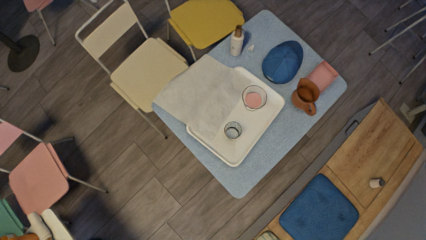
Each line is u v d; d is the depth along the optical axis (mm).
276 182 1862
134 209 1837
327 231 1331
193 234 1812
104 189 1858
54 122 1933
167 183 1863
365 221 1379
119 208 1838
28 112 1949
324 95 1177
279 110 1144
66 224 1819
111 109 1944
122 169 1878
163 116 1165
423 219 968
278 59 1122
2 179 1867
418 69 1998
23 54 1988
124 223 1823
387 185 1407
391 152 1435
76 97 1961
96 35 1239
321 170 1422
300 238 1333
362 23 2057
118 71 1494
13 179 1403
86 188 1858
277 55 1126
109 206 1840
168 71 1491
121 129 1921
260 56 1205
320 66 1195
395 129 1456
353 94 1956
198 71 1193
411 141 1445
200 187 1859
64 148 1902
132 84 1481
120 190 1857
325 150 1758
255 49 1211
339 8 2078
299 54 1191
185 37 1541
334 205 1352
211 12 1549
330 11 2071
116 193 1854
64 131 1922
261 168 1131
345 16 2065
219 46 1213
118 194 1853
